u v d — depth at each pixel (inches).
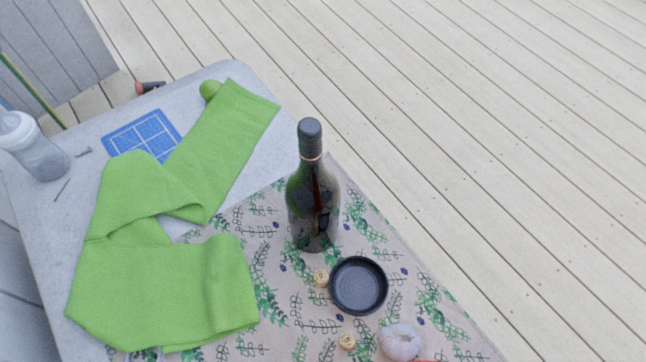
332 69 67.36
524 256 50.12
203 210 27.74
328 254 26.69
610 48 68.65
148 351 23.81
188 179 29.74
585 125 60.39
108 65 65.40
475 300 47.46
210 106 32.62
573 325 45.87
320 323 24.44
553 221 52.48
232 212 28.41
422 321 24.40
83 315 23.89
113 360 23.60
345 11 75.00
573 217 52.72
